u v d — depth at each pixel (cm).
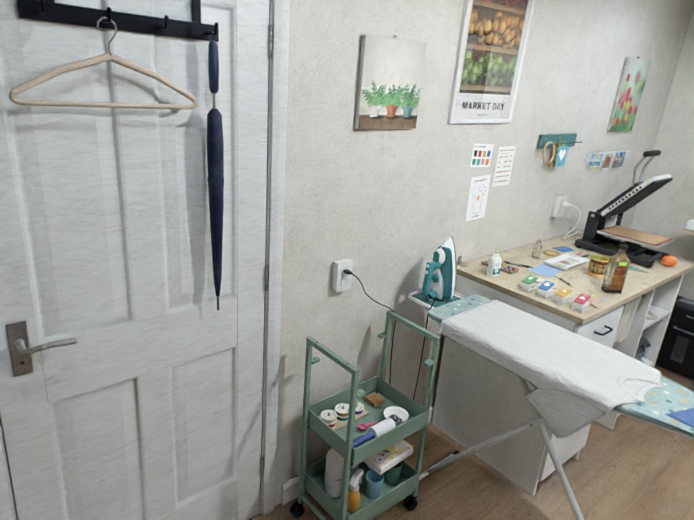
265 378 191.7
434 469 236.8
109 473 162.5
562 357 179.1
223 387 181.2
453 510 223.5
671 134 349.5
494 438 217.4
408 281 229.8
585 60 268.0
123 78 129.8
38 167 124.3
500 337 189.5
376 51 175.3
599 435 279.8
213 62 137.7
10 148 119.4
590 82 278.3
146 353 157.3
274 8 148.5
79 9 119.2
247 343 181.4
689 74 336.7
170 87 133.8
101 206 136.0
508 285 229.0
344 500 187.6
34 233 128.6
